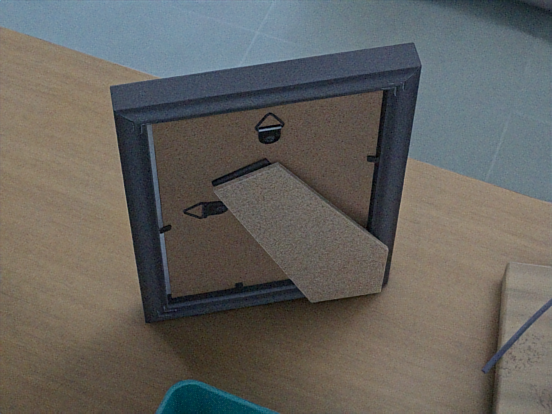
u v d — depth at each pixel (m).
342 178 0.601
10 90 0.753
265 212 0.598
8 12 1.994
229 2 2.011
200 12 1.997
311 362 0.650
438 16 1.999
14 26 1.976
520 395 0.620
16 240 0.691
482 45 1.965
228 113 0.545
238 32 1.974
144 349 0.653
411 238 0.696
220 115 0.545
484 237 0.697
